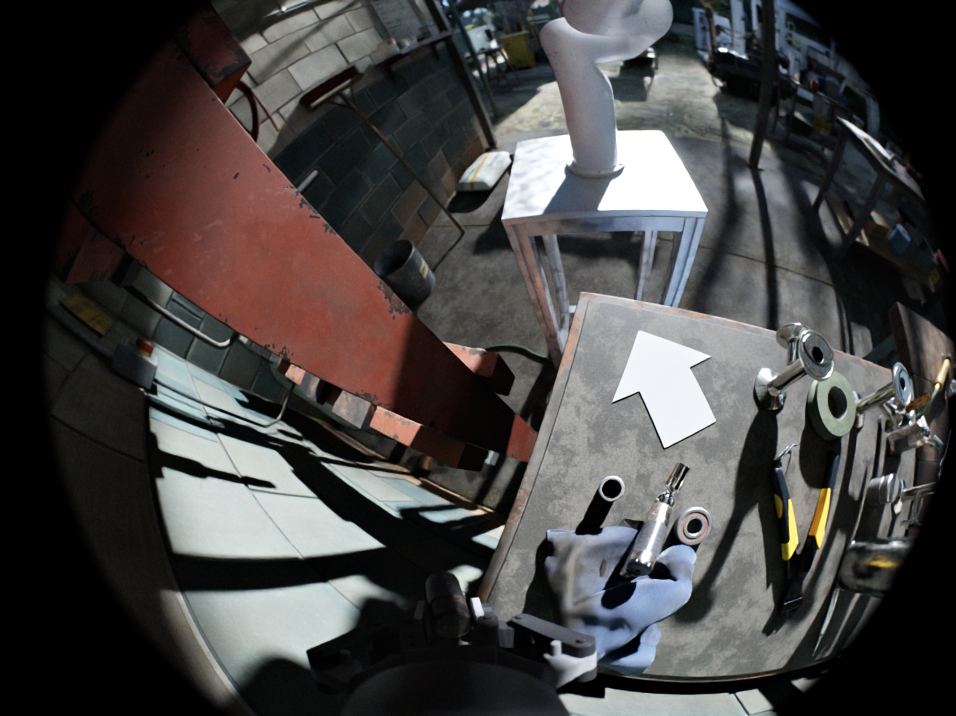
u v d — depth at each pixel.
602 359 0.328
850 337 0.808
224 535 0.200
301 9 0.509
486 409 0.504
